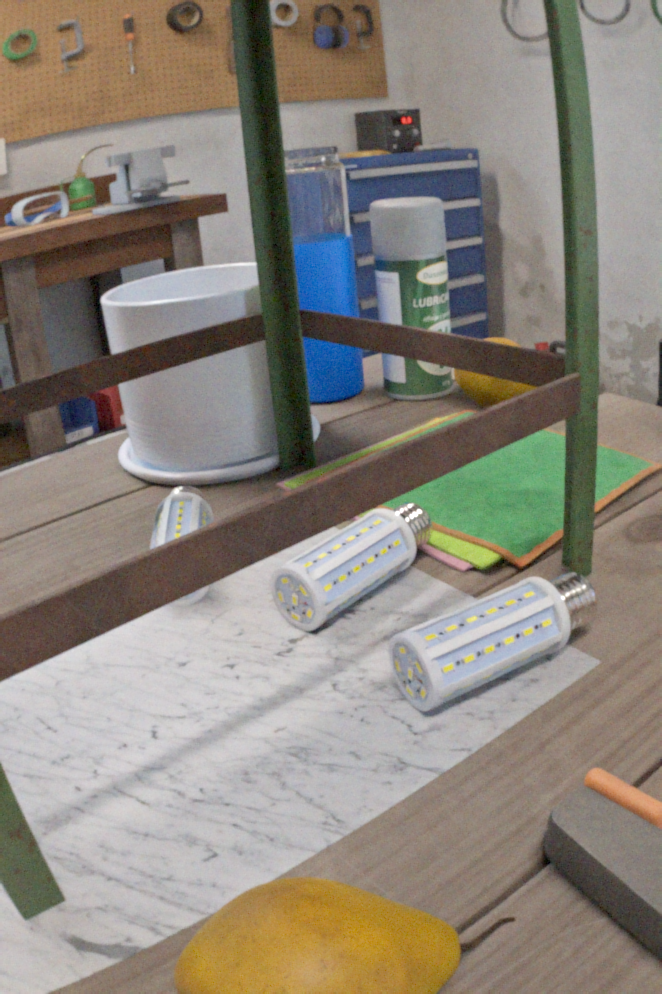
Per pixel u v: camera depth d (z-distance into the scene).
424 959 0.207
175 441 0.611
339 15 2.629
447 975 0.217
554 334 2.947
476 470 0.575
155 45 2.308
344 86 2.797
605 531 0.499
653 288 2.535
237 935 0.198
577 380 0.389
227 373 0.589
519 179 2.800
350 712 0.368
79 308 2.503
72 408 2.315
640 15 2.085
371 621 0.433
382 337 0.516
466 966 0.242
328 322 0.550
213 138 2.587
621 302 2.659
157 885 0.283
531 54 2.513
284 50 2.597
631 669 0.376
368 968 0.190
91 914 0.269
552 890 0.267
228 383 0.593
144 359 0.522
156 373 0.588
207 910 0.271
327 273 0.705
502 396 0.679
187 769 0.341
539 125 2.629
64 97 2.197
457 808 0.310
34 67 2.089
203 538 0.272
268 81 0.502
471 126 2.870
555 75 0.349
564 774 0.320
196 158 2.576
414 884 0.278
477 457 0.354
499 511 0.516
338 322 0.543
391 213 0.677
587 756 0.327
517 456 0.591
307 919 0.199
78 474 0.660
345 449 0.655
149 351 0.523
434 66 2.879
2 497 0.633
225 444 0.612
